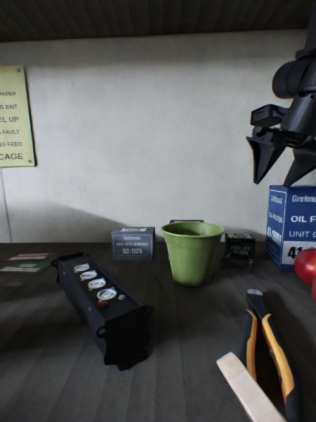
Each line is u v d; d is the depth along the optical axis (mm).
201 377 210
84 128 622
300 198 410
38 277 434
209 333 269
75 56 589
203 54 575
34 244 661
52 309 325
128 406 184
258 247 596
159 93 597
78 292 289
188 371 217
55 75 600
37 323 294
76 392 197
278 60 571
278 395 191
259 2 460
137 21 512
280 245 444
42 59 594
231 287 382
